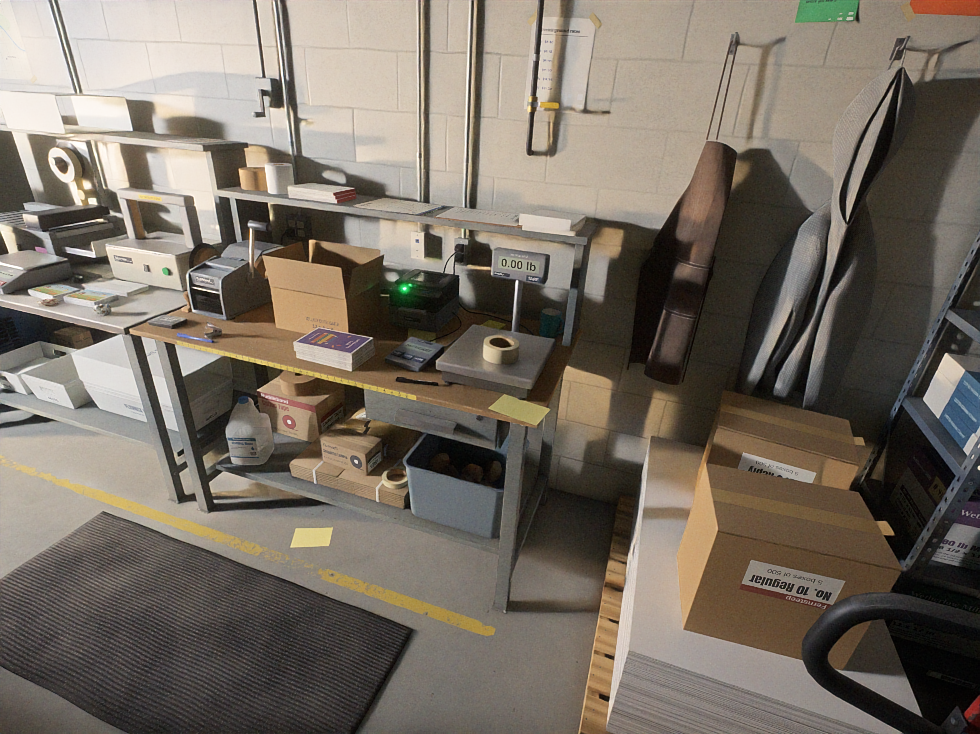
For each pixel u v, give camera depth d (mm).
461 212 1926
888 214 1640
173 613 1820
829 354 1748
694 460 2016
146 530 2149
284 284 1828
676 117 1715
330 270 1732
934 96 1488
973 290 1651
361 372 1657
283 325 1915
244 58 2117
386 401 1651
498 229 1774
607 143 1815
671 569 1527
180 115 2330
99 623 1771
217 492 2381
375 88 1996
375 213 1899
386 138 2065
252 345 1786
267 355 1726
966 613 551
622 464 2349
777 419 1637
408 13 1846
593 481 2440
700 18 1586
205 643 1729
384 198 2105
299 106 2128
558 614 1910
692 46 1621
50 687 1578
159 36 2199
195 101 2275
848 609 585
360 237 2294
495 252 1703
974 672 1691
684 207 1781
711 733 1321
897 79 1444
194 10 2100
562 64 1755
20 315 2930
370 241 2286
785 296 1755
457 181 2046
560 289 2095
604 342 2130
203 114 2289
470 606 1919
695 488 1859
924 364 1765
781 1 1509
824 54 1527
